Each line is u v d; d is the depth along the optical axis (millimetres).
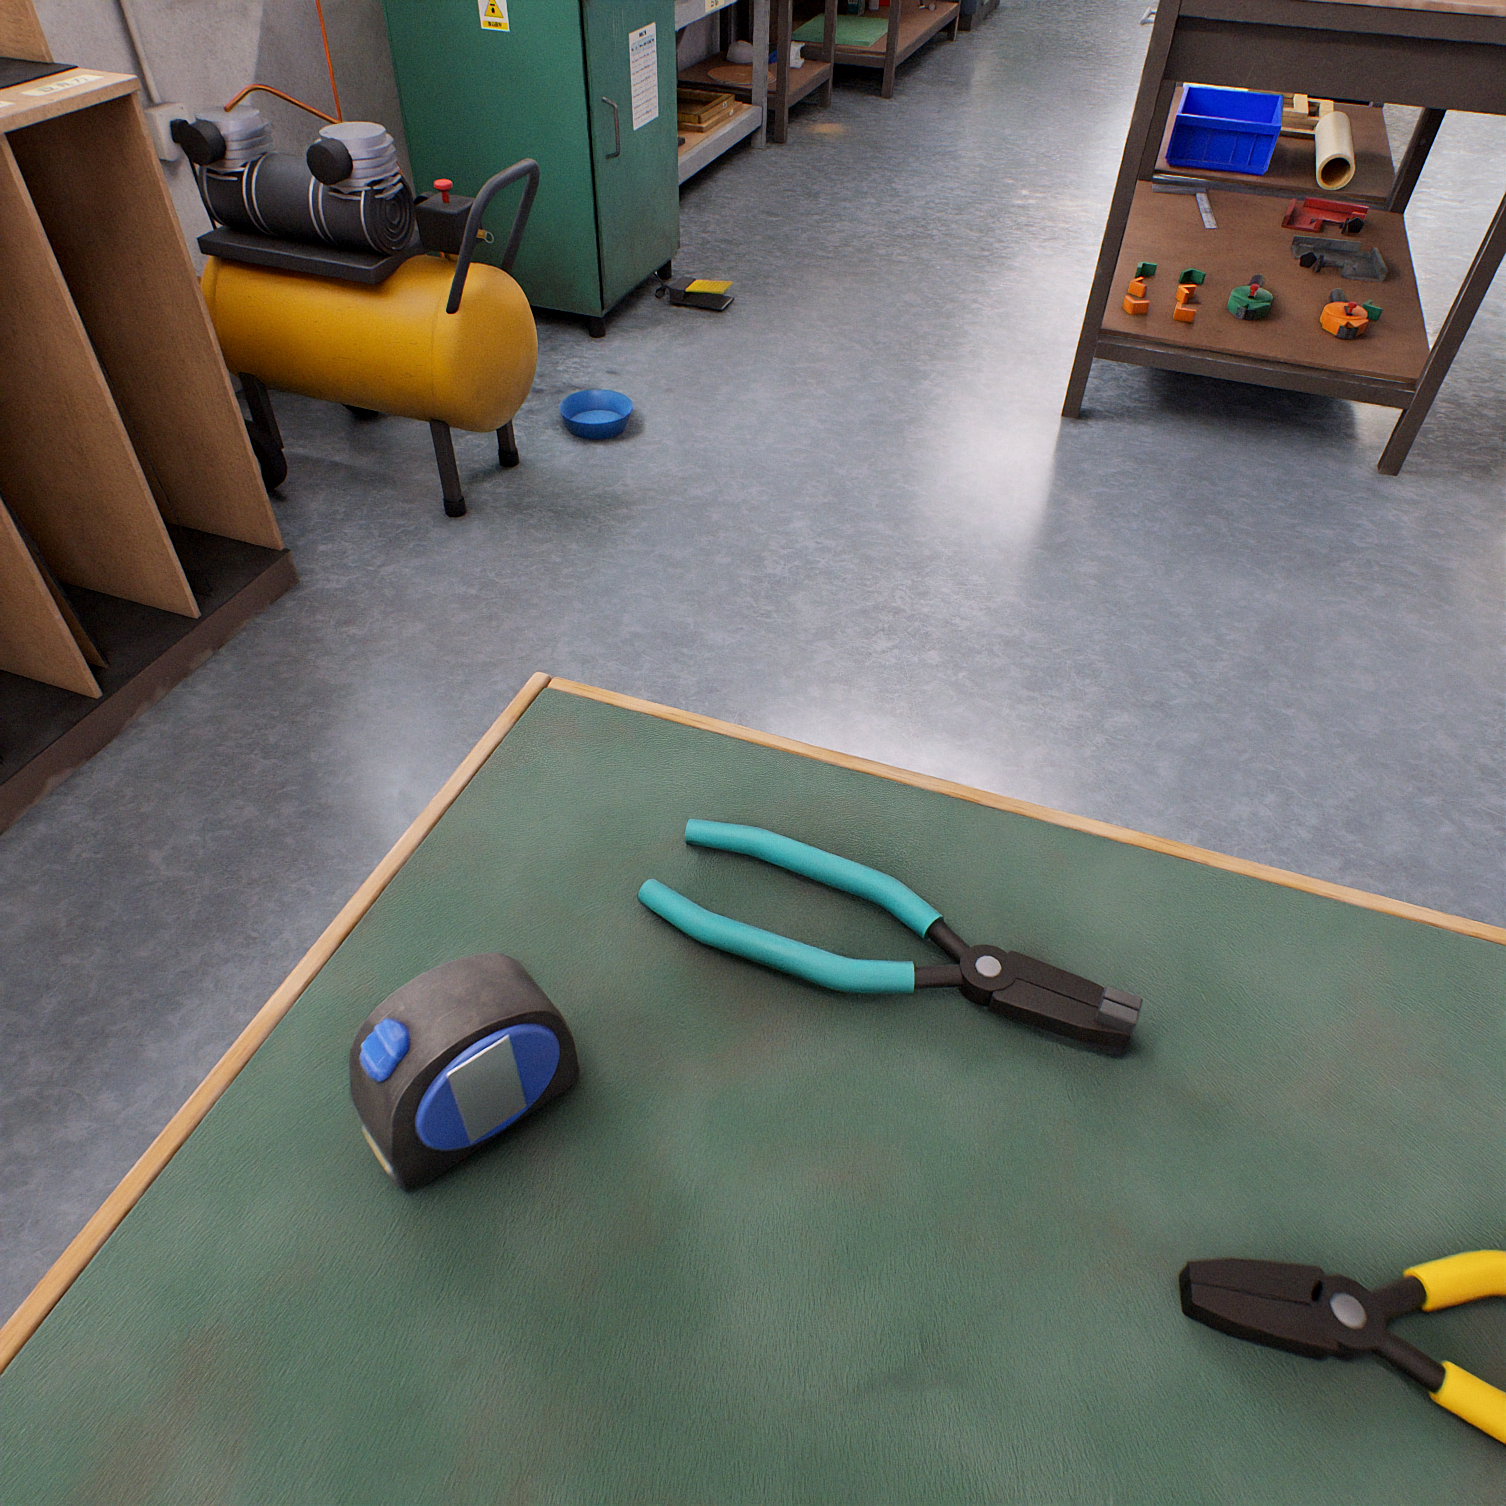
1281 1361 339
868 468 2373
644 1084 403
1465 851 1598
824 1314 346
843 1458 318
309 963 439
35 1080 1290
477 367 1965
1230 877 481
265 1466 314
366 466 2337
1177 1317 348
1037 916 463
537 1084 377
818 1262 358
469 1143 370
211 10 2245
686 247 3322
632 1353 337
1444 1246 366
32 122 1344
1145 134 2142
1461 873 1567
